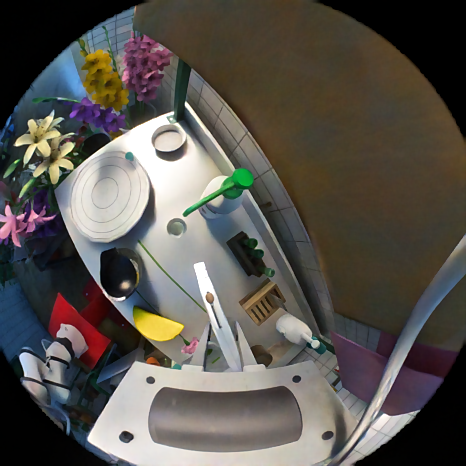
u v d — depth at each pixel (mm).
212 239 411
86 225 262
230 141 347
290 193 83
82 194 252
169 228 354
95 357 403
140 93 292
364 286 67
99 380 464
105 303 728
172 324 347
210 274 412
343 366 166
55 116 494
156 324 332
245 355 112
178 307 383
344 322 375
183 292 387
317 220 77
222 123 318
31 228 155
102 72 90
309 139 51
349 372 155
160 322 337
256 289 454
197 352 114
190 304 394
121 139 304
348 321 353
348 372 158
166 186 363
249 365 97
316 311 514
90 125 786
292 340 407
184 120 364
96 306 631
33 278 602
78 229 250
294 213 332
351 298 82
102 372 550
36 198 179
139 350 706
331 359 448
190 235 390
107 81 133
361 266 64
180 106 300
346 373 169
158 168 352
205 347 123
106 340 439
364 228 53
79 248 280
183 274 387
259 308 432
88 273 911
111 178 279
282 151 67
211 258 411
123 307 328
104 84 134
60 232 498
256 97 53
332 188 57
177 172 371
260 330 477
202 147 389
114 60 136
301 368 74
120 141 304
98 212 273
